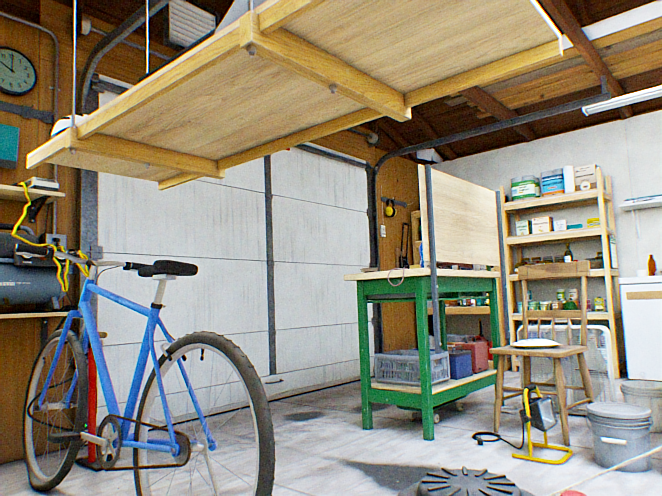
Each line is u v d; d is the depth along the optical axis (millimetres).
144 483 1540
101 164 1955
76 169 2807
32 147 2641
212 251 3409
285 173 4027
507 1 972
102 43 2632
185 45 3588
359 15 1001
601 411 2052
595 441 2098
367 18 1012
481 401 3436
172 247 3175
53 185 2499
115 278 2872
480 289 3180
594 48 3499
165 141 1713
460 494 899
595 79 4069
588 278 4703
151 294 3035
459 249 2869
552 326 2790
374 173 4969
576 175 4597
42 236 2640
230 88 1315
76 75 2854
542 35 1105
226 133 1657
